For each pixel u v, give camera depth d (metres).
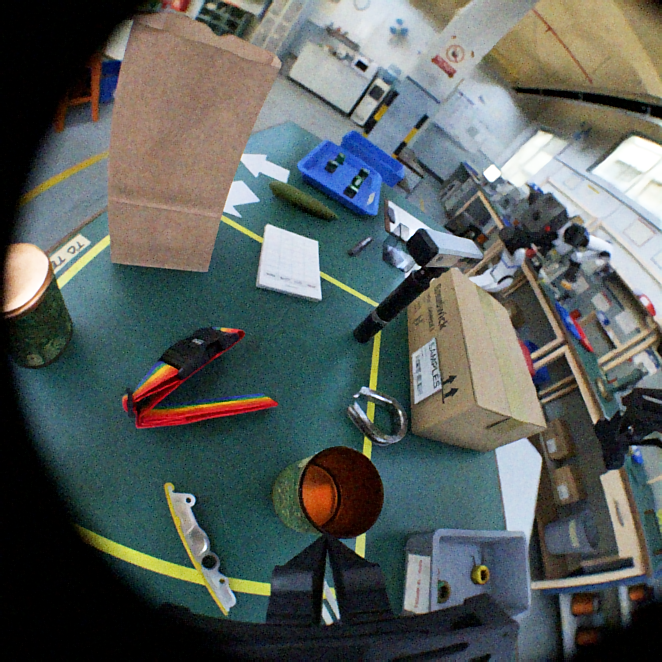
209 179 0.231
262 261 0.400
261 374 0.306
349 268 0.551
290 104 3.218
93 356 0.179
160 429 0.195
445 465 0.397
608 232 2.470
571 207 1.680
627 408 0.263
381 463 0.334
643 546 0.705
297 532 0.218
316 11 3.482
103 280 0.219
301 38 3.839
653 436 1.381
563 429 1.820
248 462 0.235
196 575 0.135
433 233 0.291
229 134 0.205
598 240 1.565
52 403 0.127
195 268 0.314
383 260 0.658
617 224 2.402
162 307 0.261
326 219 0.605
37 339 0.116
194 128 0.182
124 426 0.172
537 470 1.092
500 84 4.431
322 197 0.654
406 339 0.532
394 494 0.314
